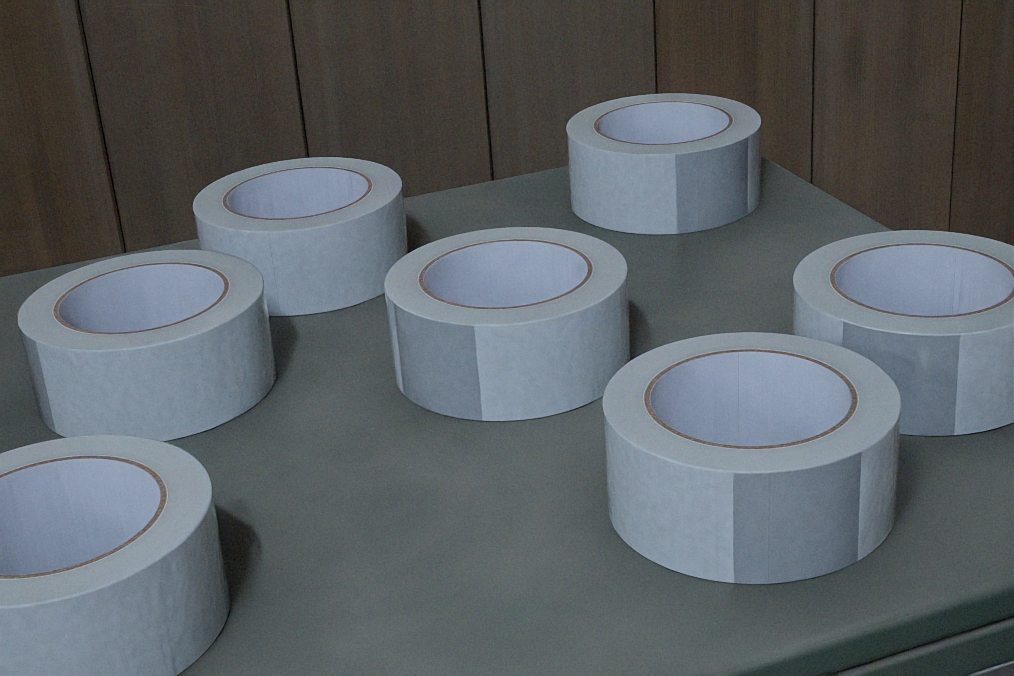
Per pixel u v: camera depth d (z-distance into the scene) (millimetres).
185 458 582
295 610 571
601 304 686
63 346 680
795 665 533
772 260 831
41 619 505
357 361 755
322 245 794
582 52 1186
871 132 1312
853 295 718
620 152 861
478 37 1151
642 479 571
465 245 754
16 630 506
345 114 1136
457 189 964
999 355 639
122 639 519
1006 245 708
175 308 768
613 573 579
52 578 515
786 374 629
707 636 540
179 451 587
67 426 700
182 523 540
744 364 632
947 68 1315
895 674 553
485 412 689
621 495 588
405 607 568
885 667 550
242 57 1093
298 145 1133
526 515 619
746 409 641
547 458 659
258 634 559
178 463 579
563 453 661
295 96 1118
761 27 1234
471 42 1150
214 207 826
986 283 703
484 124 1180
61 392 692
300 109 1124
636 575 576
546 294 762
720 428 645
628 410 592
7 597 506
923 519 597
